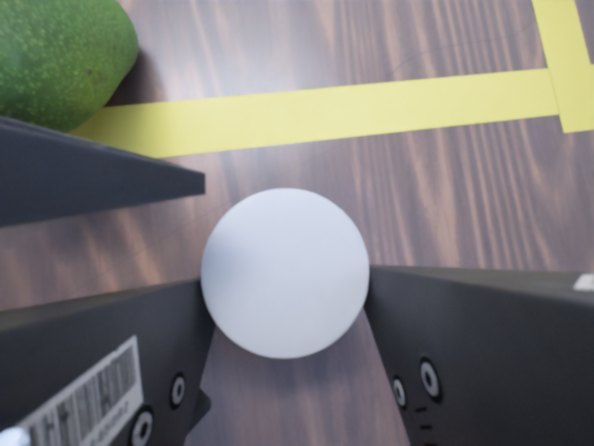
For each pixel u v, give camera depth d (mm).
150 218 130
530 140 154
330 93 145
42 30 78
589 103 160
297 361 131
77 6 88
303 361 131
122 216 129
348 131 144
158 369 56
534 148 154
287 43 145
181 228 131
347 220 87
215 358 127
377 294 80
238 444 125
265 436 126
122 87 135
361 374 133
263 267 83
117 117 133
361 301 85
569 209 152
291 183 139
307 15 148
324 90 145
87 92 97
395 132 147
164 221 131
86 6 92
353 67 148
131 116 134
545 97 157
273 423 127
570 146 156
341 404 131
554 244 149
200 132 136
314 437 128
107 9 104
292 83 144
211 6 143
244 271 82
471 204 147
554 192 152
